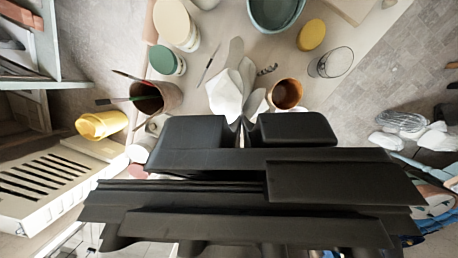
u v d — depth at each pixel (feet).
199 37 0.959
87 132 3.885
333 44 0.976
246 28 0.954
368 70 3.402
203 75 1.099
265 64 1.058
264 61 1.048
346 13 0.864
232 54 1.032
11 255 2.521
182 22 0.764
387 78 3.471
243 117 0.405
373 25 0.916
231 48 1.014
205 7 0.834
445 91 3.559
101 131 3.576
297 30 0.947
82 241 8.777
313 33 0.891
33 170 2.988
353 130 4.211
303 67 1.056
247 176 0.171
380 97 3.703
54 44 2.705
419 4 2.786
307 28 0.879
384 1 0.827
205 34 0.981
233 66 1.072
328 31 0.942
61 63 3.637
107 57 3.518
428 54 3.189
